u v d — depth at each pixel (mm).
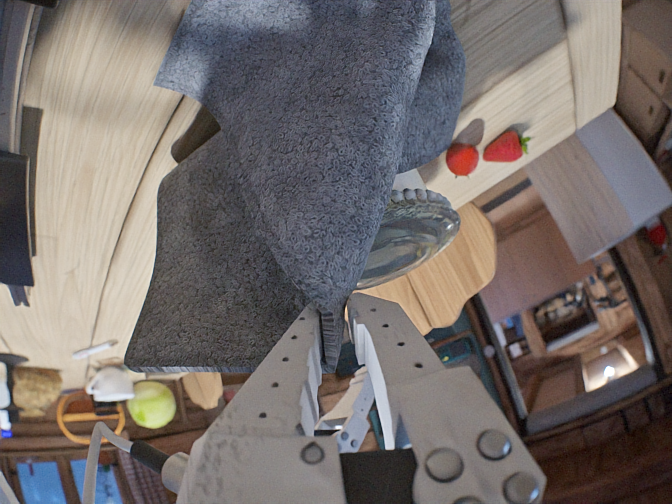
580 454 1551
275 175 110
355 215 104
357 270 109
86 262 224
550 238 2839
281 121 114
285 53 115
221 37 111
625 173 1163
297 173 107
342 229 104
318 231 104
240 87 127
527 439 1899
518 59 173
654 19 650
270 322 116
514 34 151
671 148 1098
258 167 115
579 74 194
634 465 893
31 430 830
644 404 1379
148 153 160
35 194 138
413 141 147
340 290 104
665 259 1390
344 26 101
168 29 101
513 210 2745
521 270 3027
